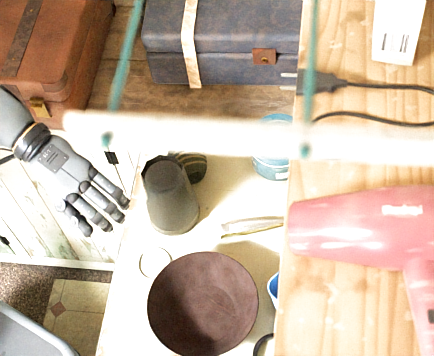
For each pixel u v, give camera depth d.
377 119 0.790
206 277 1.180
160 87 1.433
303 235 0.676
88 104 1.427
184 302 1.171
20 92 1.304
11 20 1.355
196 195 1.275
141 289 1.192
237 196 1.267
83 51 1.375
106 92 1.439
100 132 0.324
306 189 0.758
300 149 0.308
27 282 2.166
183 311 1.163
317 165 0.772
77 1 1.365
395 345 0.665
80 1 1.364
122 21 1.534
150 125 0.317
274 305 1.157
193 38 1.302
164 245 1.230
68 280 2.154
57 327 2.080
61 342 1.798
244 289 1.148
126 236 1.245
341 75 0.831
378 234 0.647
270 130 0.310
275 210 1.246
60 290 2.140
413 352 0.660
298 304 0.694
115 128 0.320
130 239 1.241
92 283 2.142
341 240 0.662
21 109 1.052
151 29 1.313
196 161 1.244
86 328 2.071
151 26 1.316
